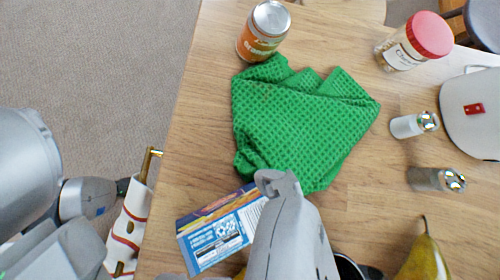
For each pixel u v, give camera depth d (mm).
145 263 373
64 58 1366
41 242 117
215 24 535
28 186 139
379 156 495
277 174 266
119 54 1425
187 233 289
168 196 411
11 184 133
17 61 1316
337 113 476
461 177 415
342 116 476
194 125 457
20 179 136
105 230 1129
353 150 491
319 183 442
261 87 466
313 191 438
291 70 523
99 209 636
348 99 507
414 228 458
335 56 558
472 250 465
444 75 592
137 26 1502
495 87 462
